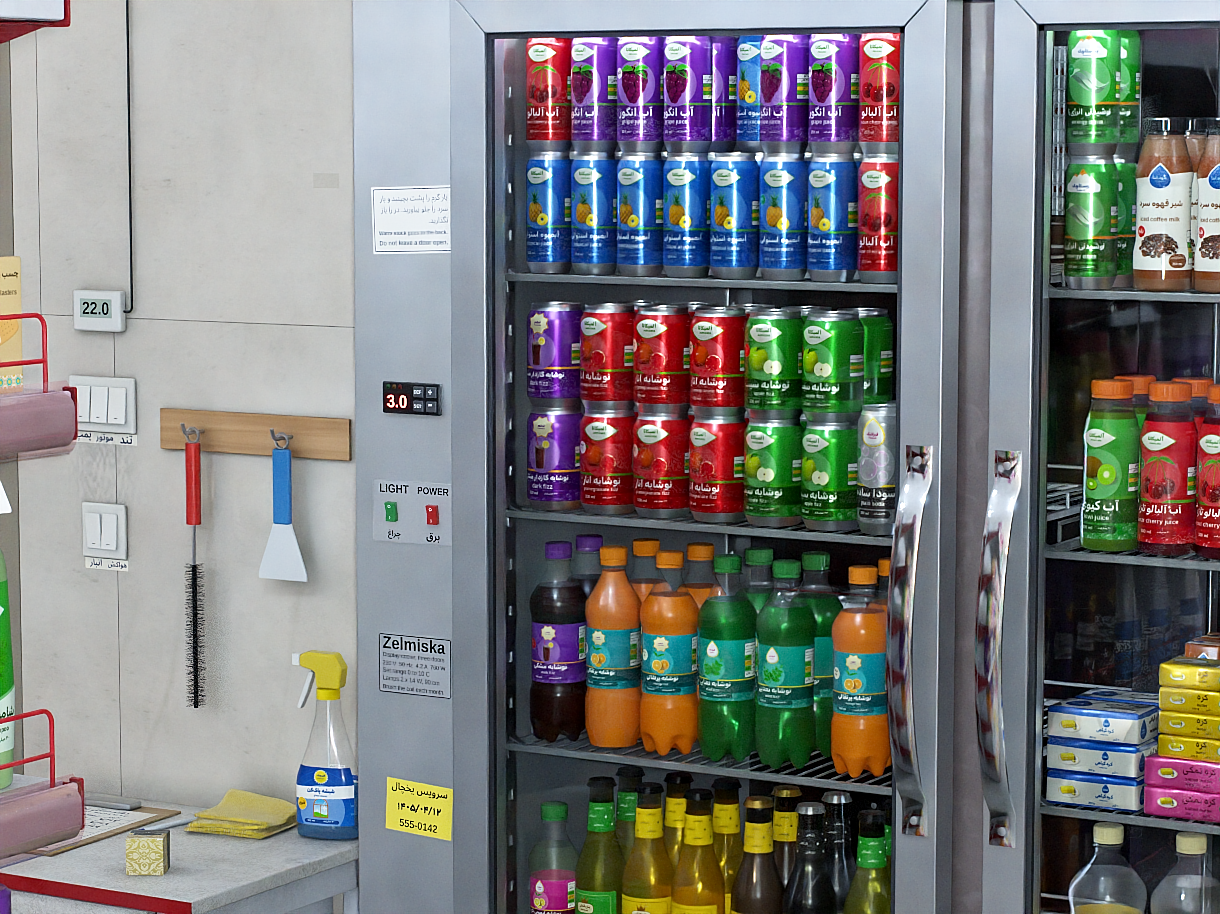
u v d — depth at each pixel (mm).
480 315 3422
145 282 4629
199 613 4591
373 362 3560
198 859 4322
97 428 4689
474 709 3473
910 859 3218
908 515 3156
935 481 3165
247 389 4552
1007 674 3145
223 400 4576
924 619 3186
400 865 3605
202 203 4562
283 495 4490
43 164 4706
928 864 3209
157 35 4576
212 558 4613
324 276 4465
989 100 3152
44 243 4719
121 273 4650
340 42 4414
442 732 3559
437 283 3506
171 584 4656
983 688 3110
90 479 4716
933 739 3193
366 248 3550
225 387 4572
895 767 3188
